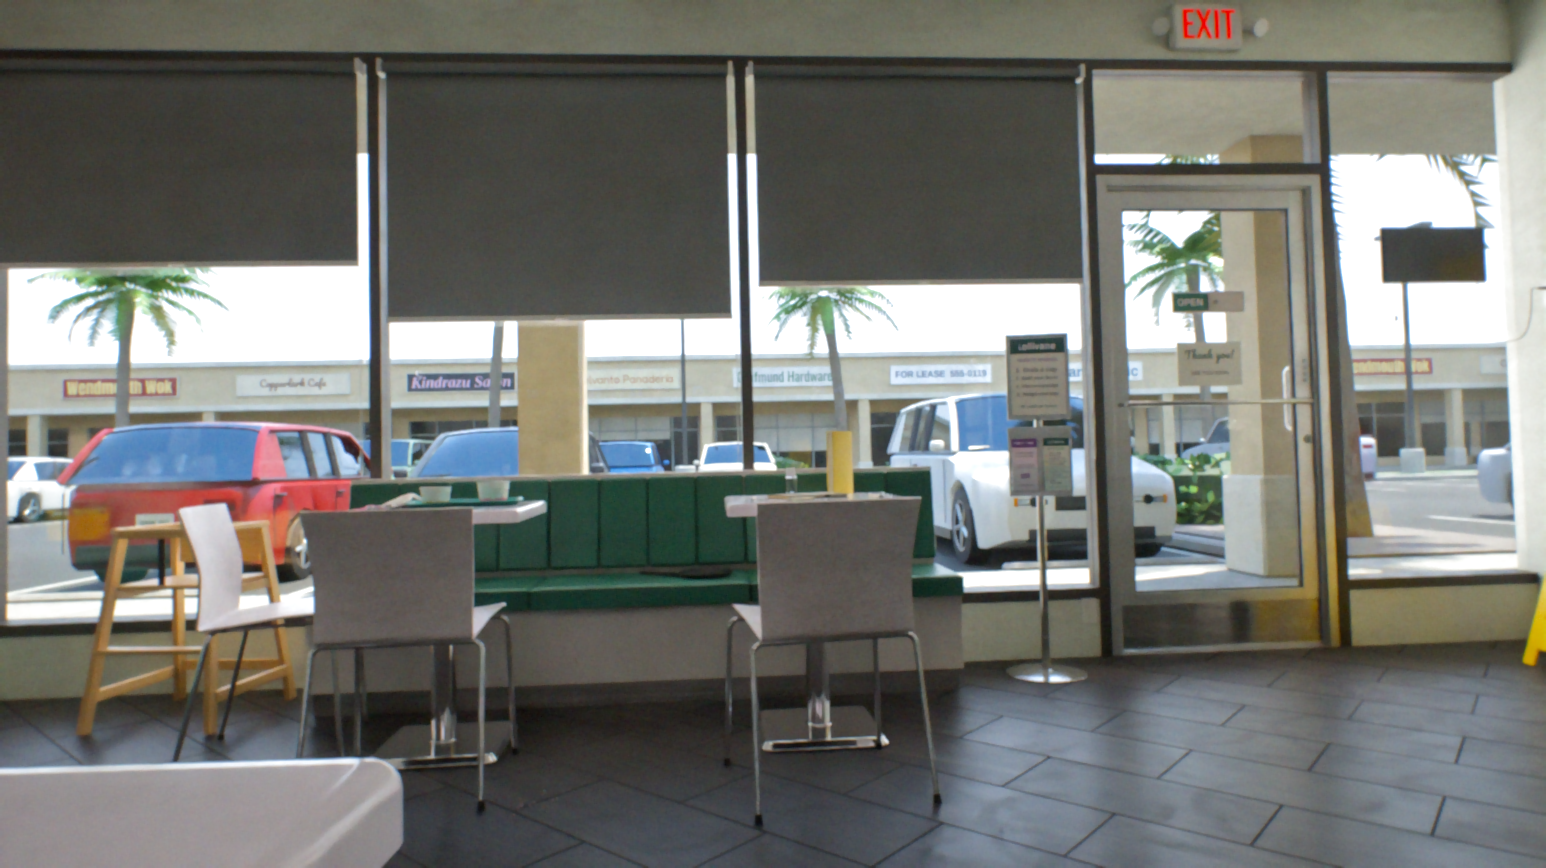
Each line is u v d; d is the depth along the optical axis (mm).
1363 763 2556
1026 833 2139
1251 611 4065
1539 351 4097
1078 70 3993
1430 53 4180
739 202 3921
